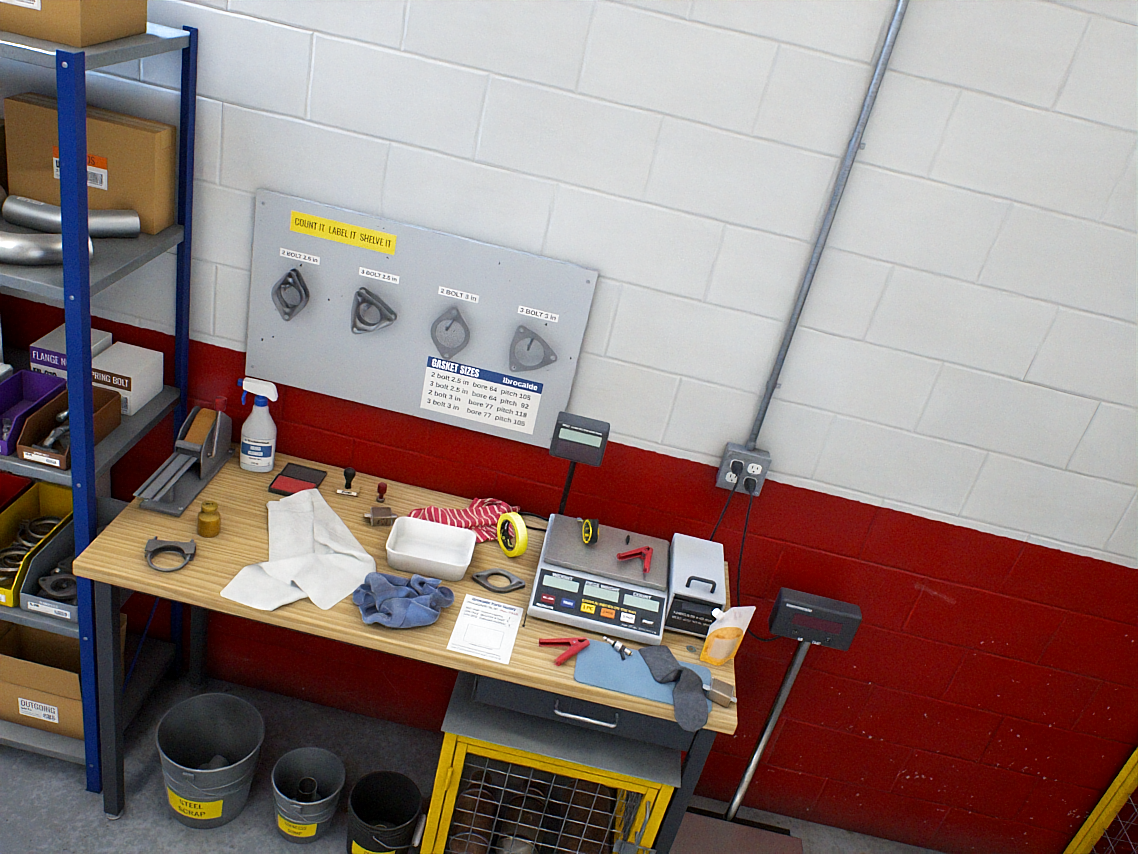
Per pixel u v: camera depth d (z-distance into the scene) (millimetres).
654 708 2104
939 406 2375
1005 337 2276
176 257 2410
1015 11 1957
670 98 2110
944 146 2094
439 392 2483
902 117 2076
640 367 2413
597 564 2329
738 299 2305
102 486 2686
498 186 2241
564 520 2464
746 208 2203
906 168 2124
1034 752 2849
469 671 2112
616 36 2063
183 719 2646
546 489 2607
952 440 2413
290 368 2498
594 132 2161
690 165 2172
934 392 2359
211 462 2471
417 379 2473
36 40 1772
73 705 2557
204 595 2095
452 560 2382
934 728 2846
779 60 2050
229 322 2478
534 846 2400
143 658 2919
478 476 2611
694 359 2388
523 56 2102
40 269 1977
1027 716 2789
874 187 2150
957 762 2898
